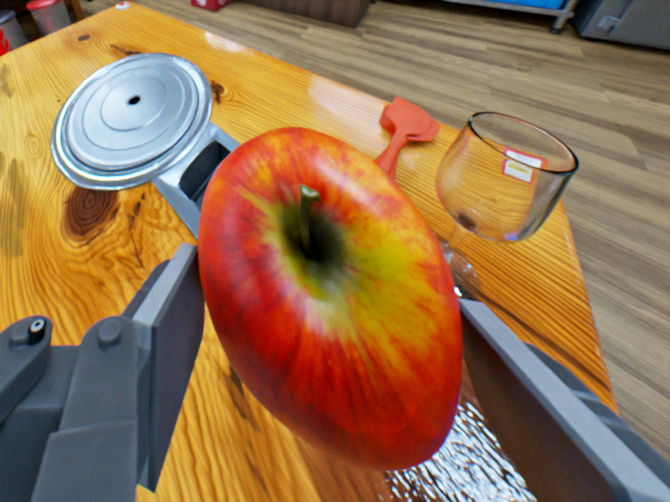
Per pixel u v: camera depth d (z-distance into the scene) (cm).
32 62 79.5
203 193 41.1
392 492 17.7
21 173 44.7
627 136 94.9
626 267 66.8
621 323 59.4
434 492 17.5
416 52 153.2
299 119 46.2
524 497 17.0
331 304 5.2
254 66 61.7
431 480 17.9
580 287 24.5
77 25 100.8
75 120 53.7
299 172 6.7
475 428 19.2
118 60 72.1
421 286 5.0
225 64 64.1
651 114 100.7
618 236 72.1
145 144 45.7
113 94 59.3
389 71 142.4
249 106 50.7
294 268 5.8
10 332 5.2
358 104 47.2
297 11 214.2
